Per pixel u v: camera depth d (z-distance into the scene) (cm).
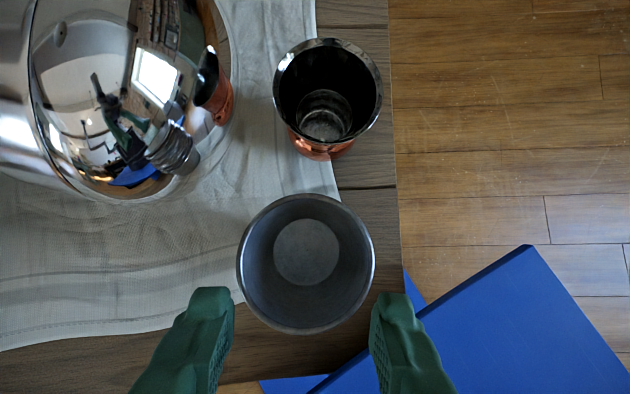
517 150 119.7
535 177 118.8
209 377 10.8
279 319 18.1
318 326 17.8
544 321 28.3
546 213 117.3
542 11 127.2
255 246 19.9
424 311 28.0
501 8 126.3
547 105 122.7
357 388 26.5
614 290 115.4
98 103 14.3
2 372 28.0
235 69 21.2
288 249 25.1
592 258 116.3
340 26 34.2
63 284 29.0
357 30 34.2
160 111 15.9
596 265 116.1
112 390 28.3
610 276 116.0
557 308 28.5
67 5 13.5
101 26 13.8
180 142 17.6
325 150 27.5
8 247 29.1
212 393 11.3
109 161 15.8
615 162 121.5
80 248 29.4
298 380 102.9
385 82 33.7
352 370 26.6
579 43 126.6
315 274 25.0
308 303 21.1
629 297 115.5
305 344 29.8
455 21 124.5
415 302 108.6
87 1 13.6
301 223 25.4
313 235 25.4
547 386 27.6
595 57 126.3
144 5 14.7
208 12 18.1
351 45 22.9
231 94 20.9
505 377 27.5
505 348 27.8
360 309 30.5
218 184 31.0
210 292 13.3
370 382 26.6
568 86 124.1
